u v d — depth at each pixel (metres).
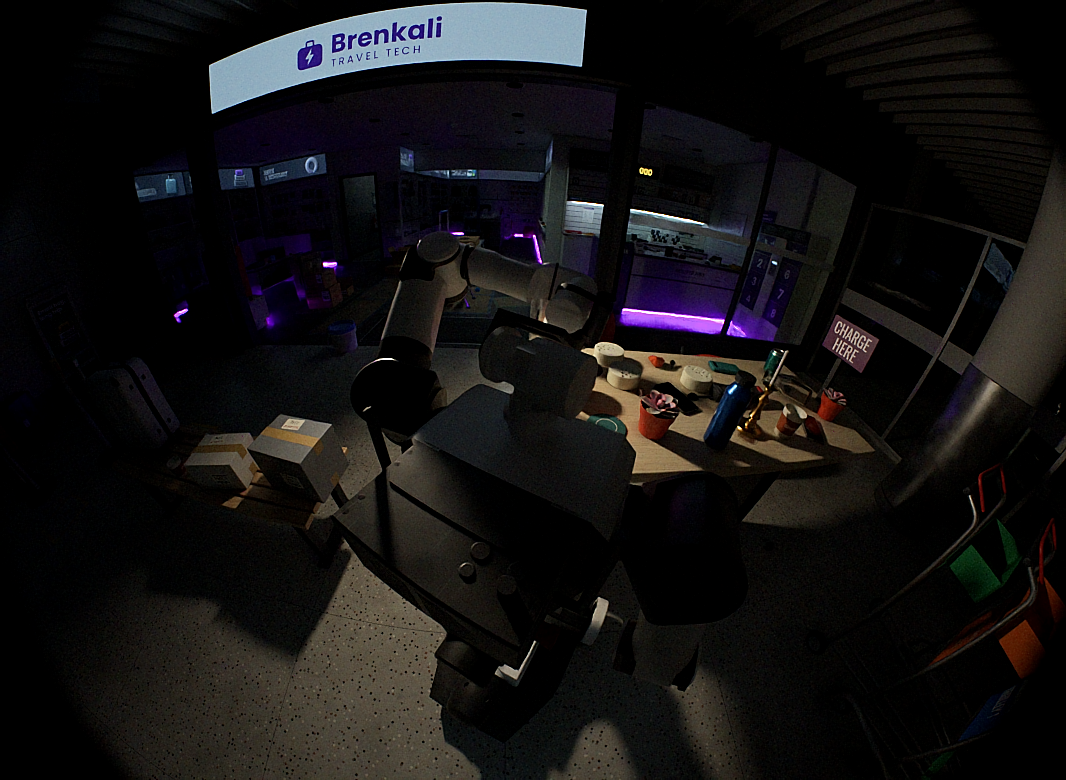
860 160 1.844
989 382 0.783
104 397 0.706
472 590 0.195
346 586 1.114
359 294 4.490
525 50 1.516
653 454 0.712
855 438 0.782
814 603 1.061
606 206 2.338
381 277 5.381
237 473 0.930
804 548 1.343
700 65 1.612
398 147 5.383
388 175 5.666
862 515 1.477
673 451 0.723
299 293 4.108
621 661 0.328
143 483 0.948
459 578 0.202
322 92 1.610
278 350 2.842
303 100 1.662
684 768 0.590
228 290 2.436
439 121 3.778
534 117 3.585
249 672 0.679
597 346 1.087
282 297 4.400
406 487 0.265
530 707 0.720
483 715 0.600
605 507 0.274
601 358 1.052
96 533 0.776
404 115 3.296
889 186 1.925
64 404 1.430
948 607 0.761
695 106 1.813
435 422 0.347
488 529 0.239
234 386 2.226
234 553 1.077
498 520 0.247
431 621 1.060
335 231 6.032
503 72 1.681
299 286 4.041
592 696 0.852
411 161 6.241
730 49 1.497
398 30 1.345
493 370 0.313
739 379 0.637
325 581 1.108
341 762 0.533
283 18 1.157
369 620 1.012
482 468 0.296
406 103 2.803
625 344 3.052
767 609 1.086
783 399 0.965
